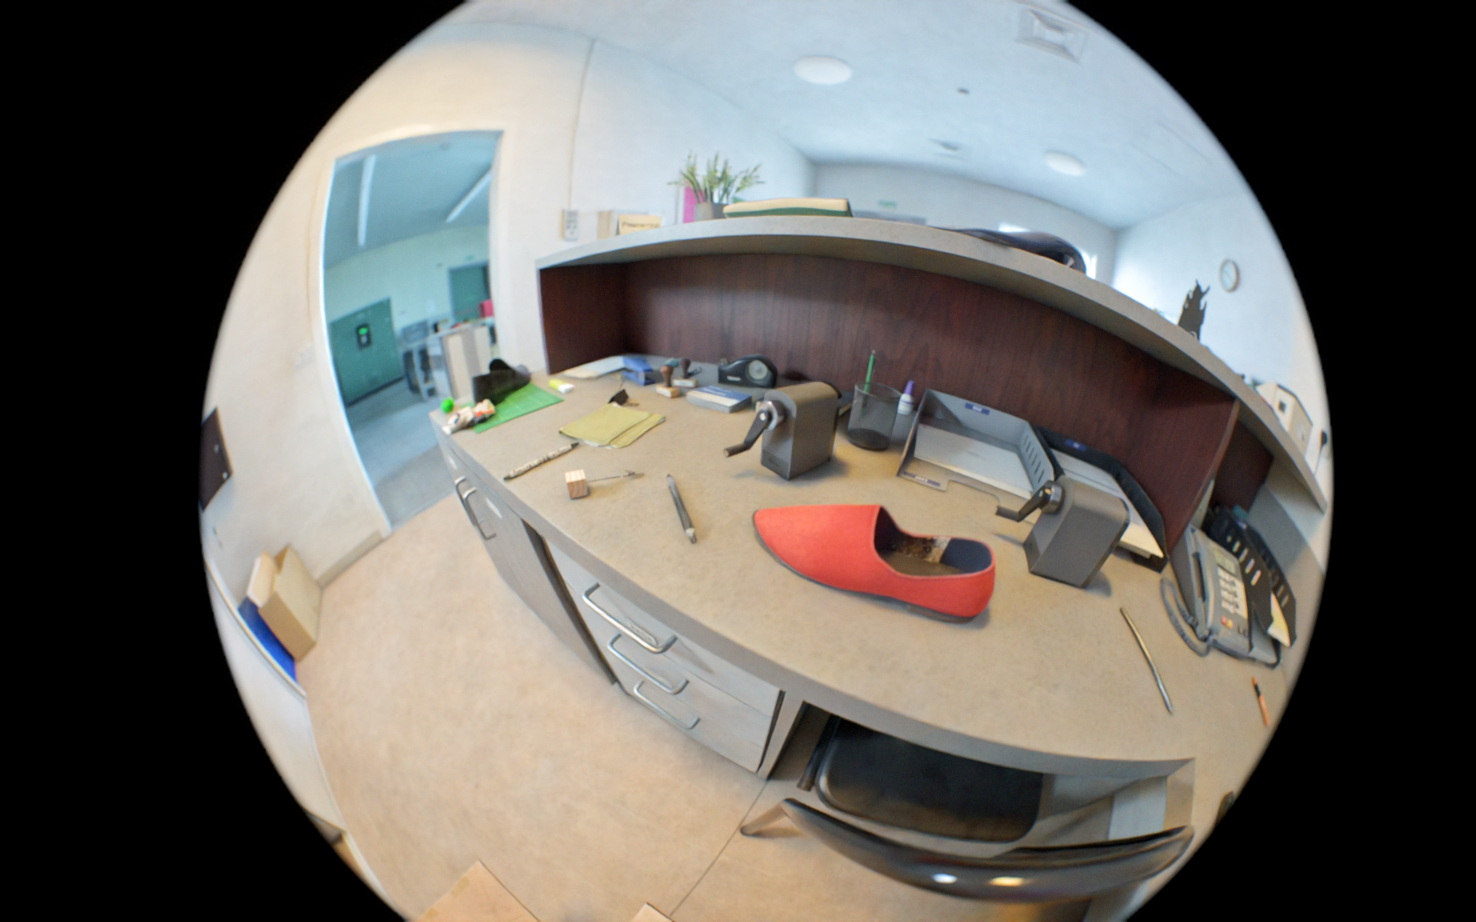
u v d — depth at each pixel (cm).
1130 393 45.9
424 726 51.0
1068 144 109.7
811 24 74.4
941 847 44.6
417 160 105.3
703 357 98.8
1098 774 13.4
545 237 144.8
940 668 23.7
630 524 36.8
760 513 37.0
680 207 221.7
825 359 81.8
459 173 188.7
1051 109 78.9
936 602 26.8
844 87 154.6
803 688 24.8
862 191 369.3
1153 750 10.1
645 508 39.4
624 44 81.7
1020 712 19.0
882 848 11.6
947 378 69.3
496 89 52.8
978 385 66.3
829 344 79.4
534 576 57.7
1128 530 34.7
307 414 52.6
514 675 78.1
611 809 52.9
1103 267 247.4
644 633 41.9
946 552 31.1
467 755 50.9
